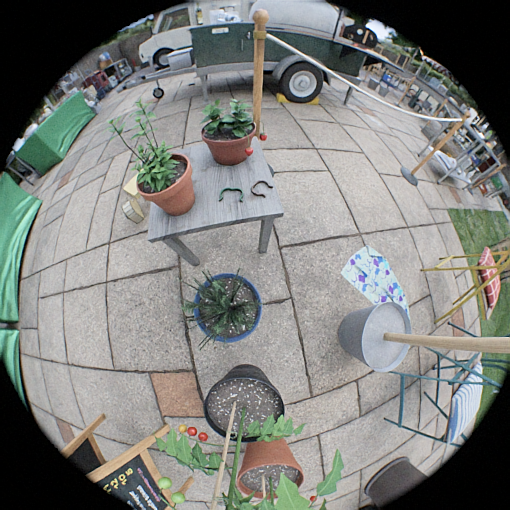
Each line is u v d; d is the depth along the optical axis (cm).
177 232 48.3
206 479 50.1
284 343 79.9
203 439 29.2
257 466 38.0
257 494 32.9
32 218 91.3
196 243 93.1
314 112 146.6
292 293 87.2
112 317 78.3
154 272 88.0
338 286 89.0
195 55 83.2
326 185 109.3
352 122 147.5
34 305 71.7
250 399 50.7
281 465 40.7
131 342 75.3
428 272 93.9
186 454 21.0
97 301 80.2
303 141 124.4
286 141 123.0
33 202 90.6
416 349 77.6
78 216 98.1
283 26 65.0
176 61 98.9
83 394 59.2
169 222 49.0
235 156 51.6
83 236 92.8
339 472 10.2
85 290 81.4
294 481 37.0
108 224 95.8
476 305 86.3
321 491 8.3
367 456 54.8
